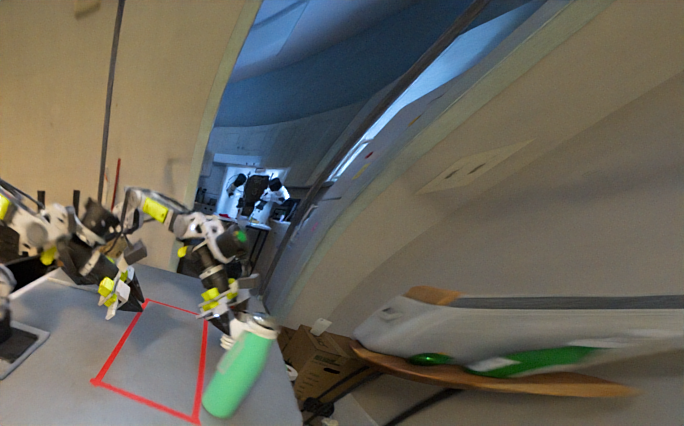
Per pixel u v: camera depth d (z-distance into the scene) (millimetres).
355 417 1214
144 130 1773
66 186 2383
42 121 2112
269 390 550
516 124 1205
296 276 1738
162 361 634
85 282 968
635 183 1019
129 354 654
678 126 1050
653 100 1127
